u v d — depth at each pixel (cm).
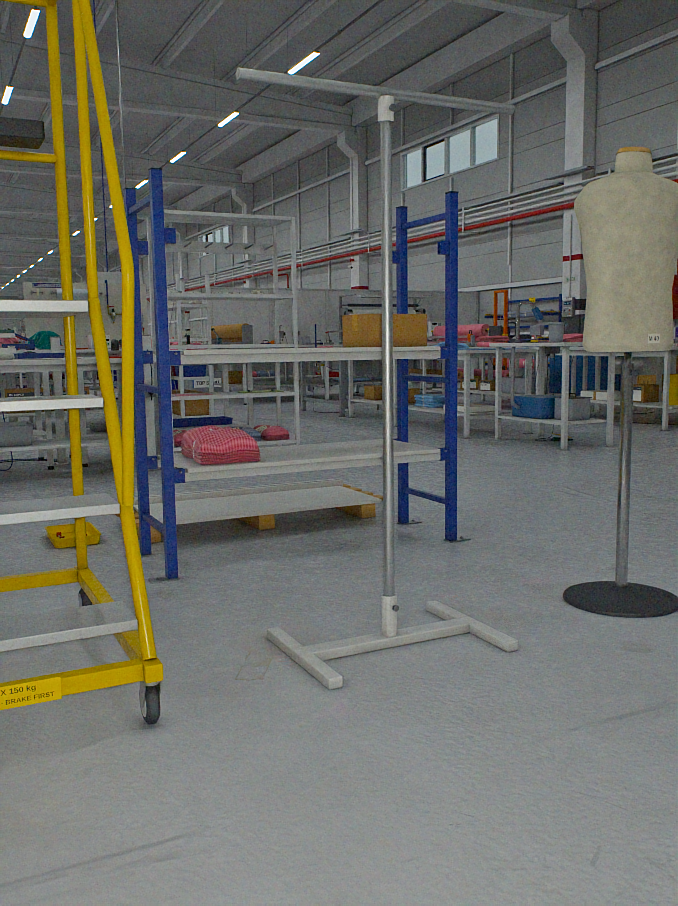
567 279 1618.8
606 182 260.2
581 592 290.4
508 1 1466.0
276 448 376.6
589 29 1536.3
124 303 189.3
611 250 262.4
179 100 2126.6
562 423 680.9
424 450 363.8
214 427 349.4
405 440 408.4
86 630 192.0
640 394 886.8
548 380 1055.9
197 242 628.1
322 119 2299.7
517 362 1180.7
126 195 338.7
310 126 2279.4
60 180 260.6
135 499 418.0
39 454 663.9
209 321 886.3
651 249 263.3
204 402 901.0
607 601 279.4
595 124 1566.0
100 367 219.5
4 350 608.3
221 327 1317.4
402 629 253.3
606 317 266.2
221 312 1667.4
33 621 196.7
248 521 418.0
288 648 240.6
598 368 1022.3
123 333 191.7
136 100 2081.1
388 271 234.3
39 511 198.4
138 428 351.0
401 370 403.2
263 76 212.9
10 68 1951.2
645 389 883.7
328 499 419.7
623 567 285.6
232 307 1676.2
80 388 618.0
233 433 335.7
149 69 2079.9
